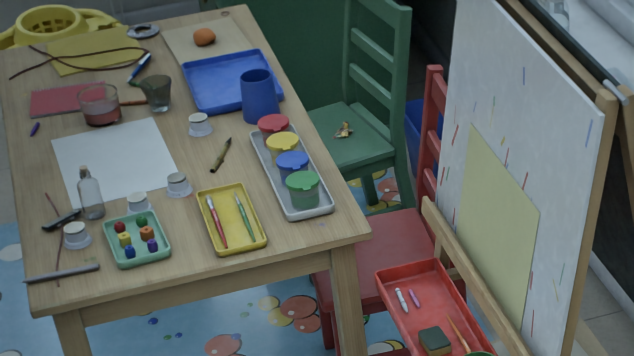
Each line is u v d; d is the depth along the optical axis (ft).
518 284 6.441
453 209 7.250
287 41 11.338
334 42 11.488
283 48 11.362
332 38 11.460
